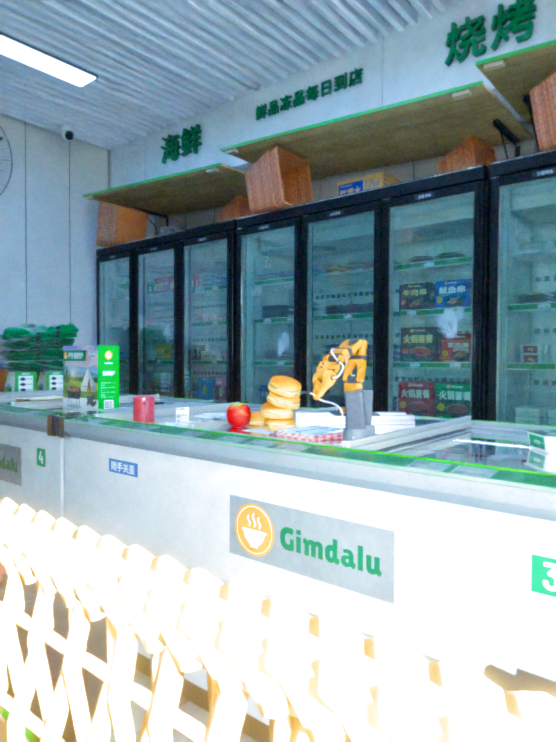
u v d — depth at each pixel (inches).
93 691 60.20
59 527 5.14
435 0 121.58
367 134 138.47
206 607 3.74
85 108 177.29
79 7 125.18
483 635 42.50
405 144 144.12
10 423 90.49
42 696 5.23
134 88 161.94
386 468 46.30
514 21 117.19
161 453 66.99
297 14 128.89
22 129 187.83
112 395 94.67
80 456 78.55
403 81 135.01
